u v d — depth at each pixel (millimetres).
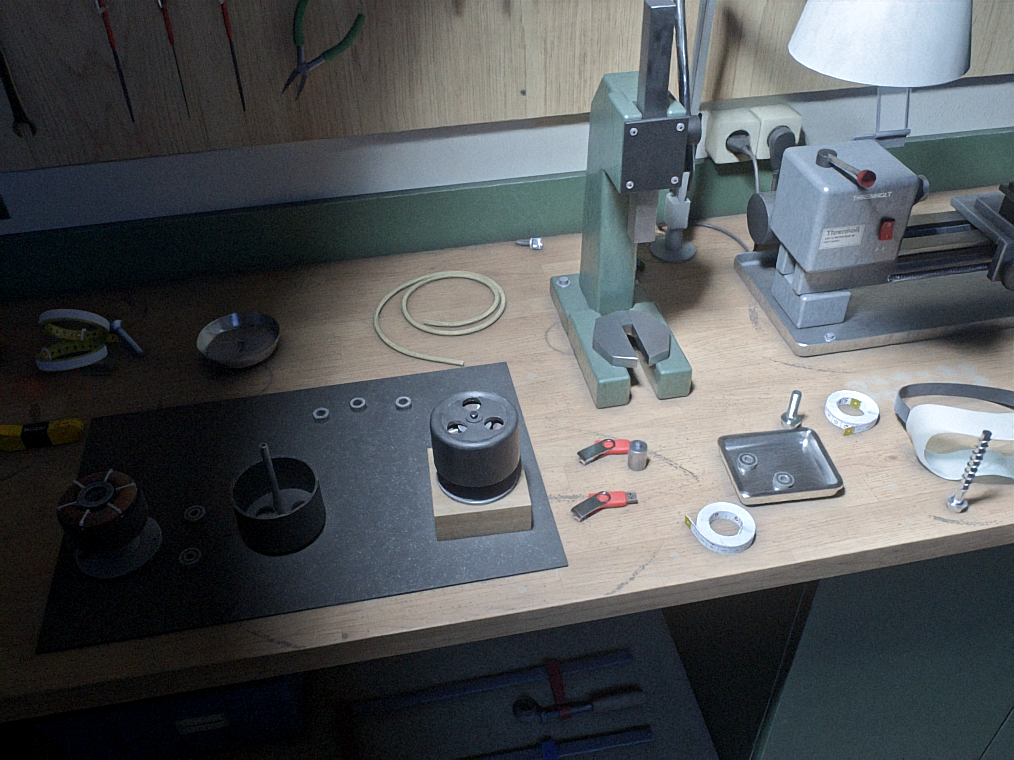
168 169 1244
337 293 1301
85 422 1095
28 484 1016
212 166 1253
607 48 1234
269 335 1205
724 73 1291
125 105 1156
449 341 1208
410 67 1198
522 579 902
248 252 1328
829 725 1217
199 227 1288
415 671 1544
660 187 961
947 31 701
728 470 991
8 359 1195
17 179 1211
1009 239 1151
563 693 1485
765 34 1265
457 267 1349
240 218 1292
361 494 992
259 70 1162
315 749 1437
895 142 1174
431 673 1541
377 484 1003
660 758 1416
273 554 928
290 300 1290
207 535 950
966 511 960
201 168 1252
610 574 905
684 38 955
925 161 1460
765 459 1021
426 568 911
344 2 1130
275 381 1150
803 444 1038
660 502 979
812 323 1205
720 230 1415
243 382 1149
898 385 1122
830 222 1085
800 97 1363
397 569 911
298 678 1359
